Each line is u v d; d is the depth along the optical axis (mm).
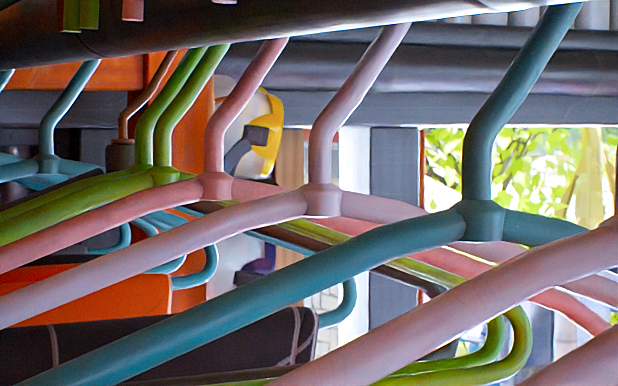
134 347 314
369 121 1777
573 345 3095
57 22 644
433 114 1831
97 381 310
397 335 263
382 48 439
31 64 747
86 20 550
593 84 1943
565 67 1910
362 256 337
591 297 476
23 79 1292
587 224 6312
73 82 748
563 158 11779
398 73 1761
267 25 447
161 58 1352
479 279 277
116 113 1591
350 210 439
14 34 722
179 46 540
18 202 596
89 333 755
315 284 332
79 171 752
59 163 745
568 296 600
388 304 1835
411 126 1821
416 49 1793
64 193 575
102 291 984
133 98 1389
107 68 1336
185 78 601
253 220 427
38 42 686
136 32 554
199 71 578
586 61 1935
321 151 434
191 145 1377
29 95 1534
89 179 583
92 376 310
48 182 1052
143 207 505
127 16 499
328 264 334
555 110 1943
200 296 1394
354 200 439
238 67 1641
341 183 1880
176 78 599
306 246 675
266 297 327
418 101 1816
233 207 427
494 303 274
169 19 512
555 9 359
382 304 1830
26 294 404
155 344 316
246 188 524
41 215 544
